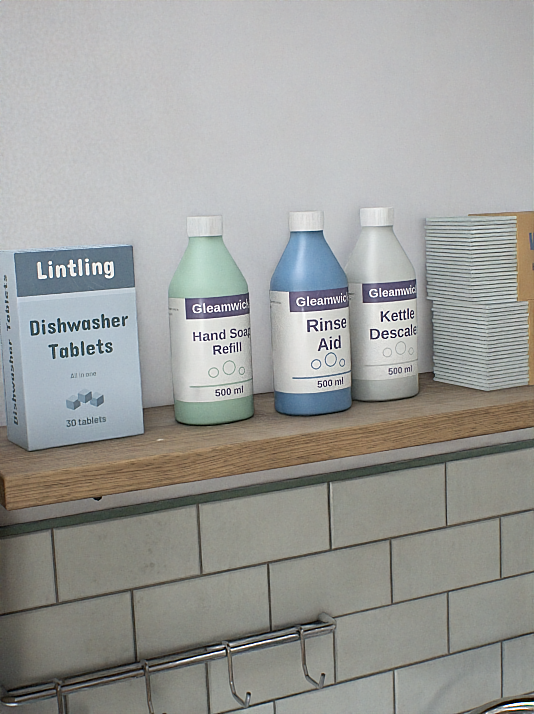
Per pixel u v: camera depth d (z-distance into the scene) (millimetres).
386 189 1225
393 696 1296
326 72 1178
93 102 1073
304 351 1032
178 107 1111
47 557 1092
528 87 1293
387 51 1207
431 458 1276
